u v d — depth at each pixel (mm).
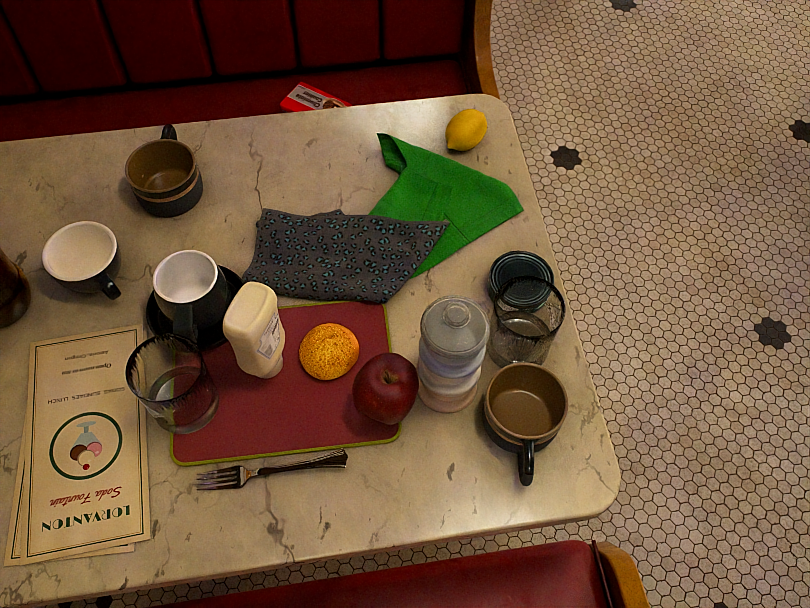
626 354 1811
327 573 1546
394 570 1112
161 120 1544
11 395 928
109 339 965
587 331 1841
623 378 1778
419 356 901
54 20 1418
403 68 1632
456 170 1103
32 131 1524
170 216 1065
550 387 904
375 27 1541
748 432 1715
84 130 1527
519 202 1089
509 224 1071
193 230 1057
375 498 870
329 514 860
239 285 993
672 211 2031
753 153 2140
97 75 1530
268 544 842
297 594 1087
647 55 2337
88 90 1676
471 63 1585
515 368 898
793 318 1868
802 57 2344
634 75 2292
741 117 2211
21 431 904
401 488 876
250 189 1096
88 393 927
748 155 2136
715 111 2221
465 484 880
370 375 846
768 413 1739
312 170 1116
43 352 954
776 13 2447
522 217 1078
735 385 1774
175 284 975
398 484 879
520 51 2338
